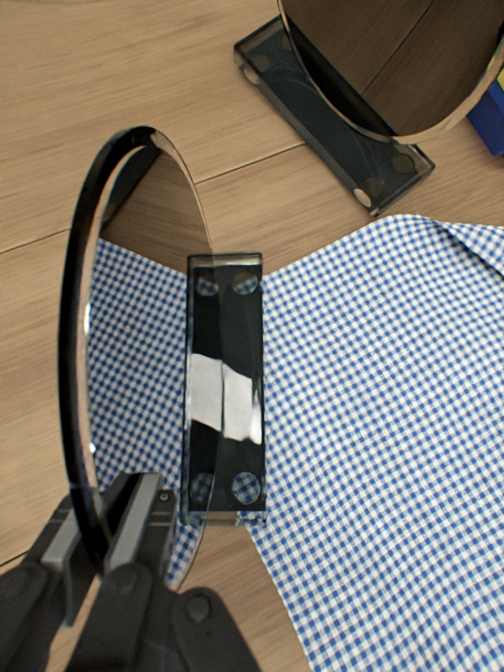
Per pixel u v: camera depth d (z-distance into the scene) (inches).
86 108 14.55
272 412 12.60
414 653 11.47
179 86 14.97
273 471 12.23
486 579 11.96
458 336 13.50
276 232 13.96
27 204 13.65
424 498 12.33
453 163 14.93
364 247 13.95
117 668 3.33
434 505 12.30
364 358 13.15
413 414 12.85
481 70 9.50
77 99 14.60
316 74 13.70
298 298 13.47
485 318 13.69
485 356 13.40
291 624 11.43
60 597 4.29
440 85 10.43
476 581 11.93
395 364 13.17
